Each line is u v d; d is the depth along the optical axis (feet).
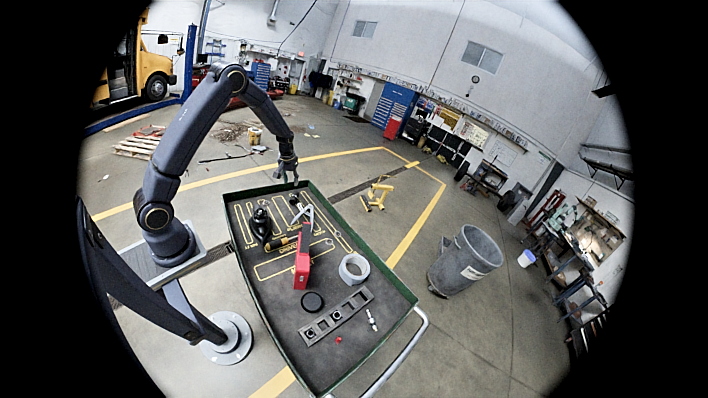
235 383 1.884
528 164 16.568
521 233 12.586
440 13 16.148
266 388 2.045
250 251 1.806
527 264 7.912
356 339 1.421
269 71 22.741
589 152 9.588
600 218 6.084
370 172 11.340
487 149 19.510
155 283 0.754
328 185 8.490
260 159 8.383
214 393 1.540
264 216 1.967
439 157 22.358
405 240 7.021
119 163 4.126
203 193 5.294
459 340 3.904
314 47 27.894
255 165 7.816
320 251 2.168
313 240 2.272
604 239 5.091
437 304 4.871
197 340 0.698
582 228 7.685
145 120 7.497
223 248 4.266
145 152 4.908
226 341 2.270
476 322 4.519
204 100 0.756
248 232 1.995
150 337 1.614
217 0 11.009
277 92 22.340
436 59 19.378
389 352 3.369
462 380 2.860
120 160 4.256
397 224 7.745
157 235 0.788
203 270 3.405
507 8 10.641
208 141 8.115
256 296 1.444
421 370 3.073
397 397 2.463
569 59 8.764
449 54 18.099
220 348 2.114
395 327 1.478
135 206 0.643
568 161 12.715
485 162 18.938
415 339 1.404
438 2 15.476
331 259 2.125
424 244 7.188
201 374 1.701
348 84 28.759
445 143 22.769
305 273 1.455
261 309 1.245
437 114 22.156
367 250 2.317
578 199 9.055
